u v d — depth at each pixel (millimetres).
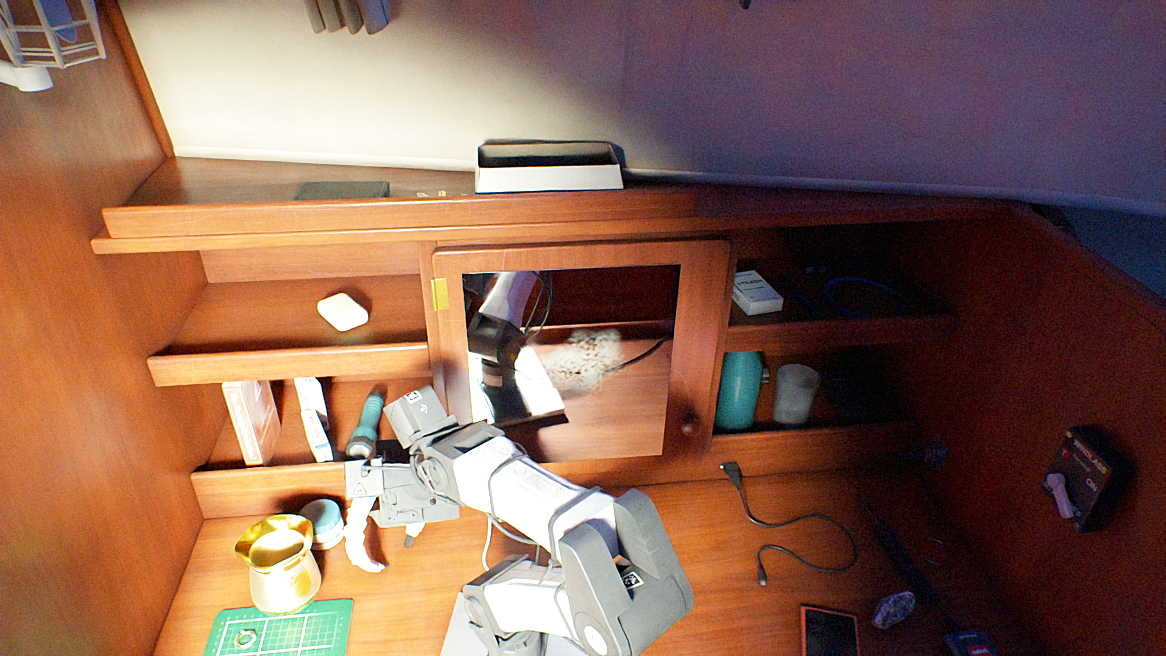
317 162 1064
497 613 815
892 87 908
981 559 1082
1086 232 1294
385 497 919
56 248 790
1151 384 784
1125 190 953
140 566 931
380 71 959
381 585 1037
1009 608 1024
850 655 949
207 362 986
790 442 1201
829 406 1304
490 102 975
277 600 960
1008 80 888
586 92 952
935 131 942
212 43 955
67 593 775
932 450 1159
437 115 995
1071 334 889
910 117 932
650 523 645
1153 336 779
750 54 897
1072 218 1288
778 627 992
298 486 1123
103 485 856
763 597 1031
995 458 1039
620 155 1010
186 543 1069
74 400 807
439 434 819
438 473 771
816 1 848
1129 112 890
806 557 1090
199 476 1092
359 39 932
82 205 845
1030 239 948
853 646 960
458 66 944
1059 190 975
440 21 906
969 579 1062
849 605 1023
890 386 1307
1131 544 821
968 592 1044
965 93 904
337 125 1021
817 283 1235
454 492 778
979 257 1049
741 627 991
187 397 1100
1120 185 950
